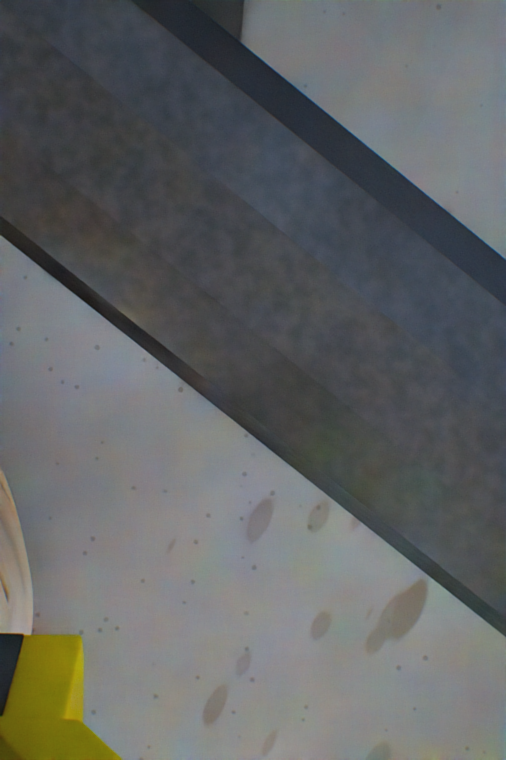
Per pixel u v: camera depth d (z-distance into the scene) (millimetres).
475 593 183
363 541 244
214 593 249
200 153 173
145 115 173
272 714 250
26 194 176
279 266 175
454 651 244
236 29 238
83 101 173
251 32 238
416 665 245
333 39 236
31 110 173
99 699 254
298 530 246
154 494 248
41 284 247
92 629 253
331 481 182
